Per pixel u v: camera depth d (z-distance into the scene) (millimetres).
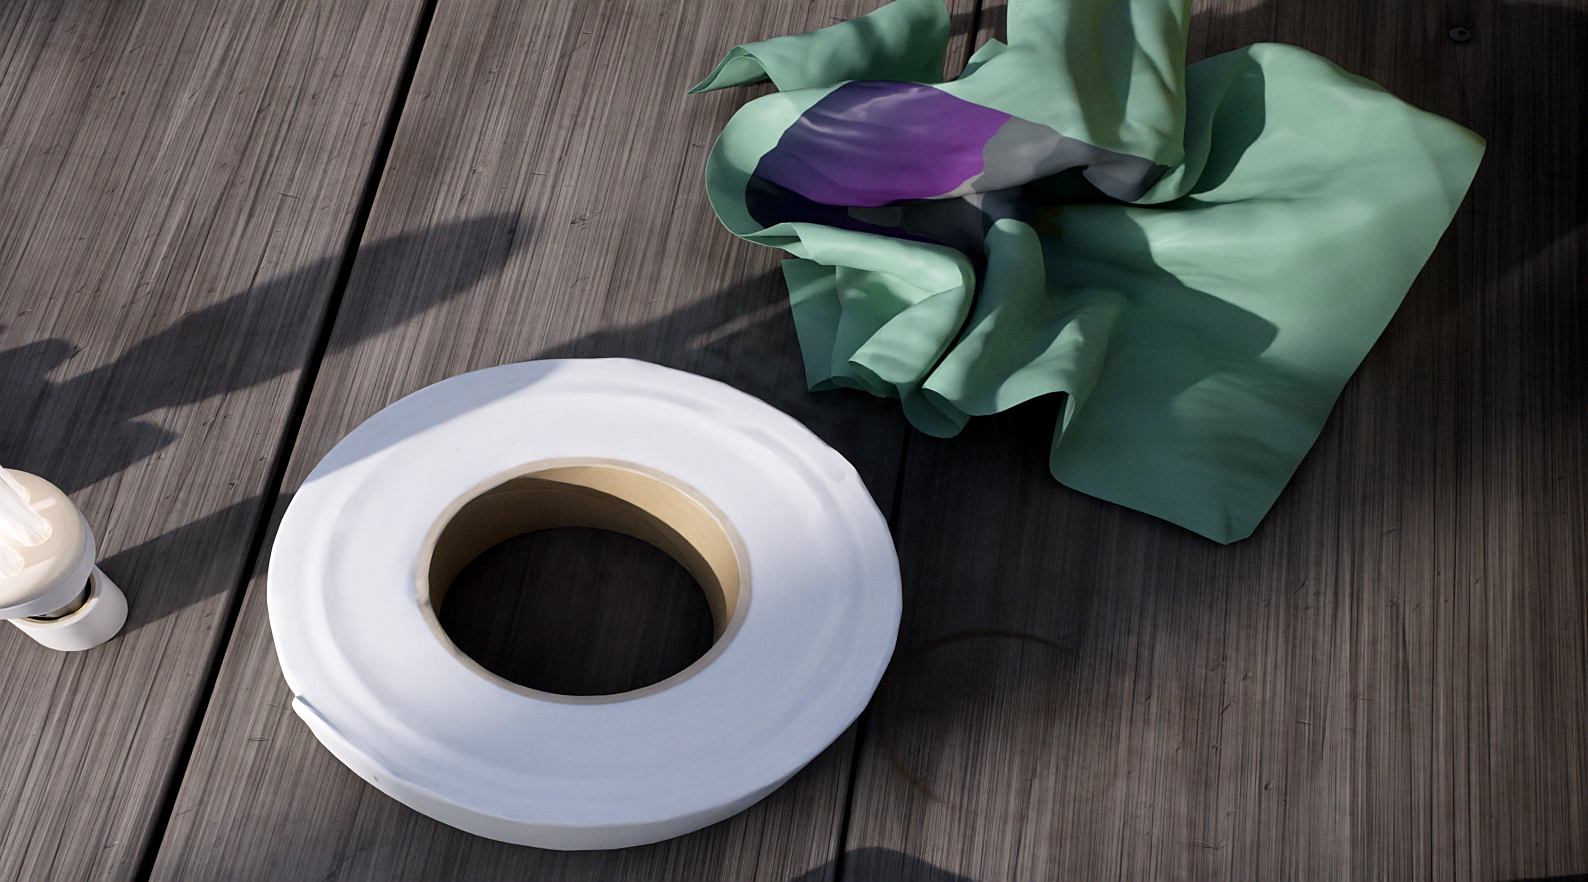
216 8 498
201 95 484
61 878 387
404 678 350
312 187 470
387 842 390
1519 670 405
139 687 407
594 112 480
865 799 393
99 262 460
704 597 415
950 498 426
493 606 415
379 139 477
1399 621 410
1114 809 391
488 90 484
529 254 460
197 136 478
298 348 448
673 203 466
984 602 414
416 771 342
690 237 461
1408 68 482
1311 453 430
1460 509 423
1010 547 420
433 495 368
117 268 459
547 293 454
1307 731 399
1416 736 398
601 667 408
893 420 436
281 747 400
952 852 387
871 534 364
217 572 420
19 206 468
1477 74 481
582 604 415
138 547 423
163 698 406
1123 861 386
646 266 457
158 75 487
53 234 464
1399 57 484
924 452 432
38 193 470
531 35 492
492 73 486
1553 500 424
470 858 388
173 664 409
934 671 406
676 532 397
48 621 390
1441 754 396
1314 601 413
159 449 435
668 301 453
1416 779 394
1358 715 400
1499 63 482
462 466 372
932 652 408
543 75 486
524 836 365
